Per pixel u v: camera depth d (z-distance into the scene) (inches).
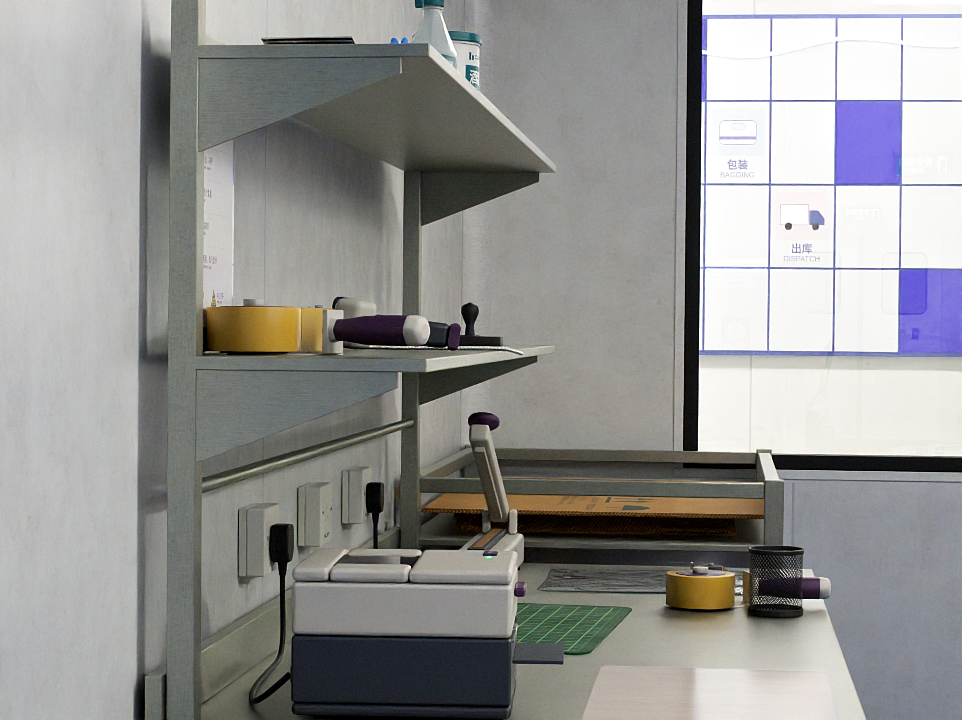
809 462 184.52
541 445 187.40
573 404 187.01
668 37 185.51
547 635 109.99
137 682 83.76
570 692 93.54
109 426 79.61
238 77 82.73
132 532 82.87
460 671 85.65
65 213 73.96
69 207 74.40
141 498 84.12
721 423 275.86
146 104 84.15
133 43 82.17
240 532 100.91
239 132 82.76
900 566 183.78
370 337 86.39
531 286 187.30
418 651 85.72
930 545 183.45
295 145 113.48
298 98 82.46
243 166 101.29
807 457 184.53
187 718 83.29
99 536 78.46
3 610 67.95
